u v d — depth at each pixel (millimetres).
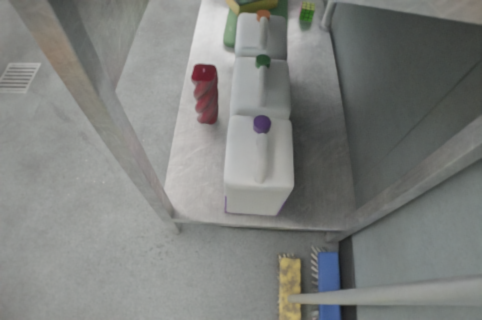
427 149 528
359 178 845
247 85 705
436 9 172
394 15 663
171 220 779
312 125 917
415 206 555
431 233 496
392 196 548
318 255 844
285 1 1170
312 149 878
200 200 793
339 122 927
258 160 566
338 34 1090
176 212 776
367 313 702
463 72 436
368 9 815
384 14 715
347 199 808
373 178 754
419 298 241
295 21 1152
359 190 838
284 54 768
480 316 367
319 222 776
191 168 836
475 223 395
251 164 609
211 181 820
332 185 826
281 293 802
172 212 769
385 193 577
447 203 461
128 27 479
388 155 682
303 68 1029
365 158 812
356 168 872
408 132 602
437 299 219
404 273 566
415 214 552
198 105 823
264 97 658
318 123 922
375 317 659
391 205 567
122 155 435
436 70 506
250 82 710
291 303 789
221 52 1050
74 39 243
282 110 680
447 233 453
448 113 471
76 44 247
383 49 723
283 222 773
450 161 389
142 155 481
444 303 215
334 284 801
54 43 235
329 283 802
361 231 799
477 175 399
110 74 431
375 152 752
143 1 535
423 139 543
